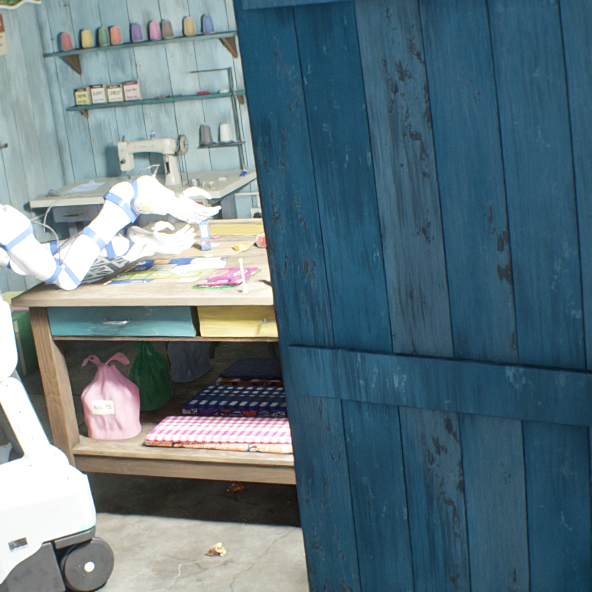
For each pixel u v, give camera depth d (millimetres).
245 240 4725
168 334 4203
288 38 2291
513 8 2008
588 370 2122
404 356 2333
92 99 7042
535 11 1986
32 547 3929
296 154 2362
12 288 6899
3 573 3898
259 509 4509
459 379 2273
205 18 6546
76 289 4373
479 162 2136
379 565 2546
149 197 3902
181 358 5022
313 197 2369
